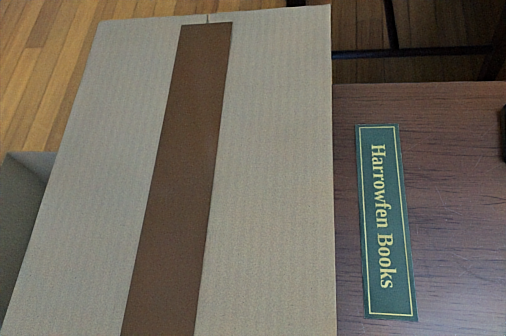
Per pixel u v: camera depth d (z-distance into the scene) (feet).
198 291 0.972
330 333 0.890
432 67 3.660
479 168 1.403
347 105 1.601
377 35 3.921
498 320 1.193
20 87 4.387
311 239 0.988
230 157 1.127
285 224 1.015
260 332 0.913
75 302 1.014
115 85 1.316
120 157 1.187
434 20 3.890
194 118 1.203
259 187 1.072
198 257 1.009
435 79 3.599
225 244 1.017
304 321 0.909
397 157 1.465
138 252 1.042
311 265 0.960
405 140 1.494
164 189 1.112
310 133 1.120
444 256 1.294
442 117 1.512
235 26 1.347
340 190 1.448
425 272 1.282
